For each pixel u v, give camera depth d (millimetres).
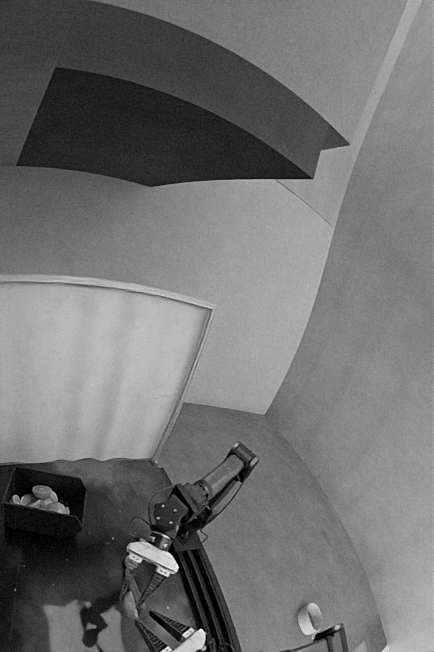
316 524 1922
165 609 789
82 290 655
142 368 861
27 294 664
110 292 653
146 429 1084
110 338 781
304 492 2214
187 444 2685
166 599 809
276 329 2094
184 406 3196
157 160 654
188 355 801
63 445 1160
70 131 549
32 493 1088
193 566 853
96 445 1165
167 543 577
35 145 791
